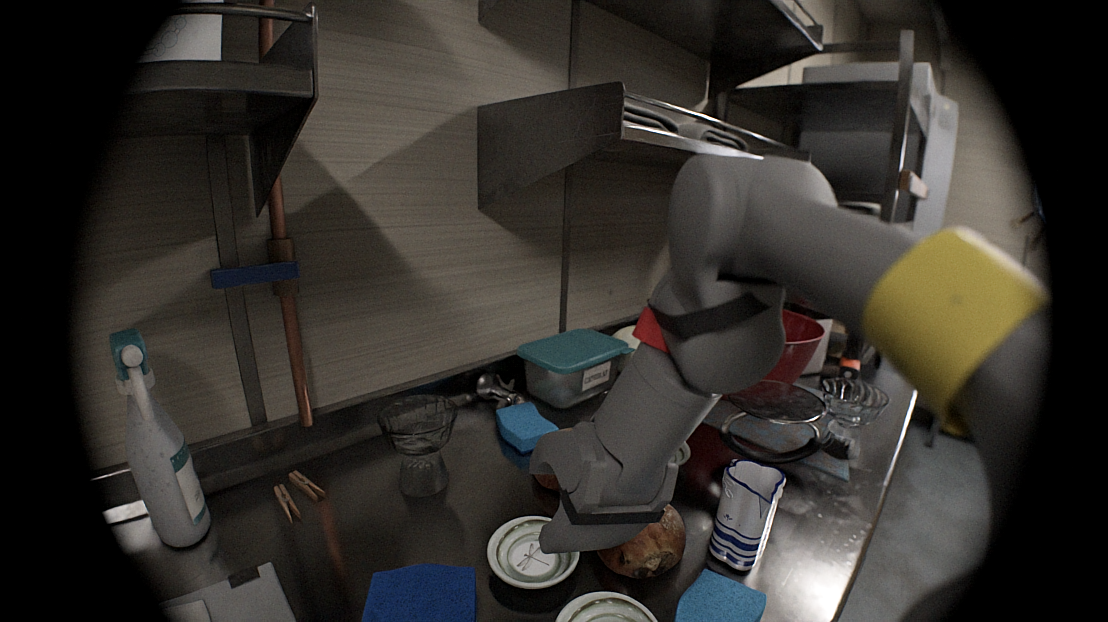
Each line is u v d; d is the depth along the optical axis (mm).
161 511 389
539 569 428
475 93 681
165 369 470
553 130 575
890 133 1434
